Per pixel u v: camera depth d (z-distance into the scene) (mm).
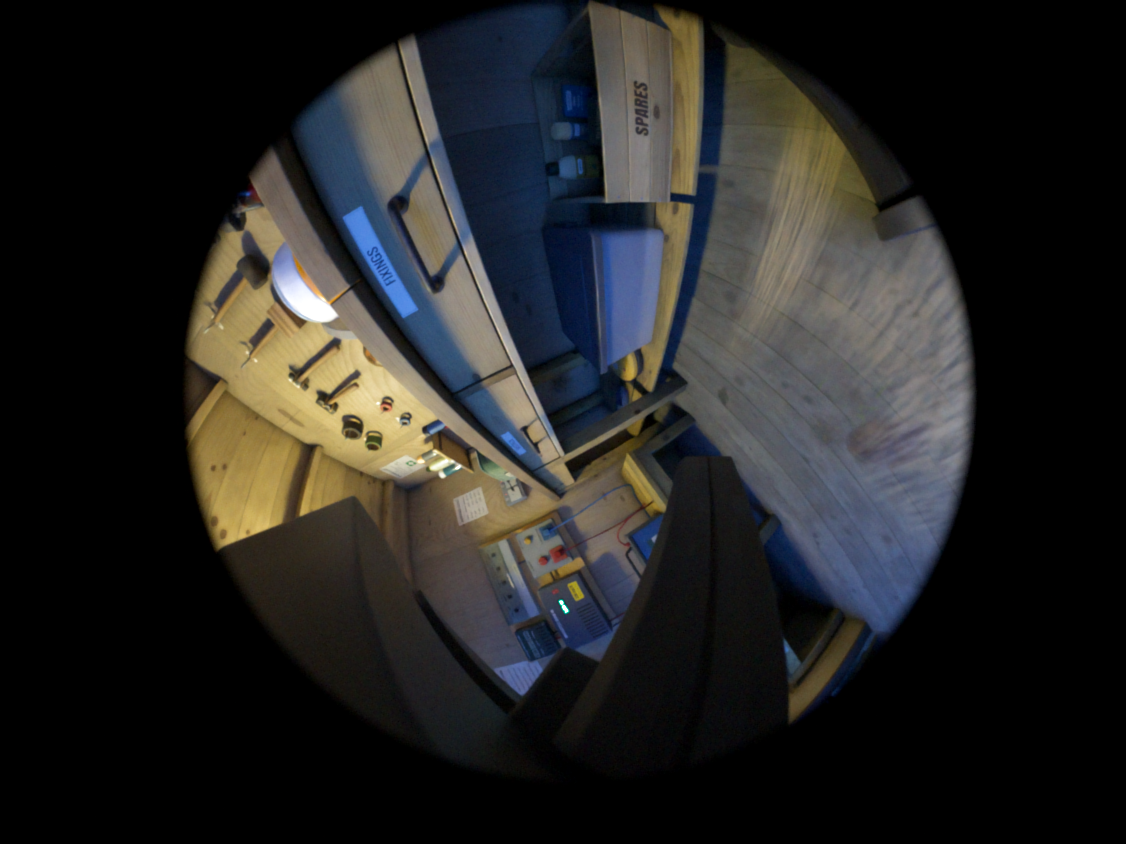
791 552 552
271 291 210
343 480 742
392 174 100
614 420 869
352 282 135
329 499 599
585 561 971
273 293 219
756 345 535
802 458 476
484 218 519
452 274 217
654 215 436
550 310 926
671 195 504
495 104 251
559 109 276
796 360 420
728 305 568
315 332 393
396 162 93
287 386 388
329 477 653
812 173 149
